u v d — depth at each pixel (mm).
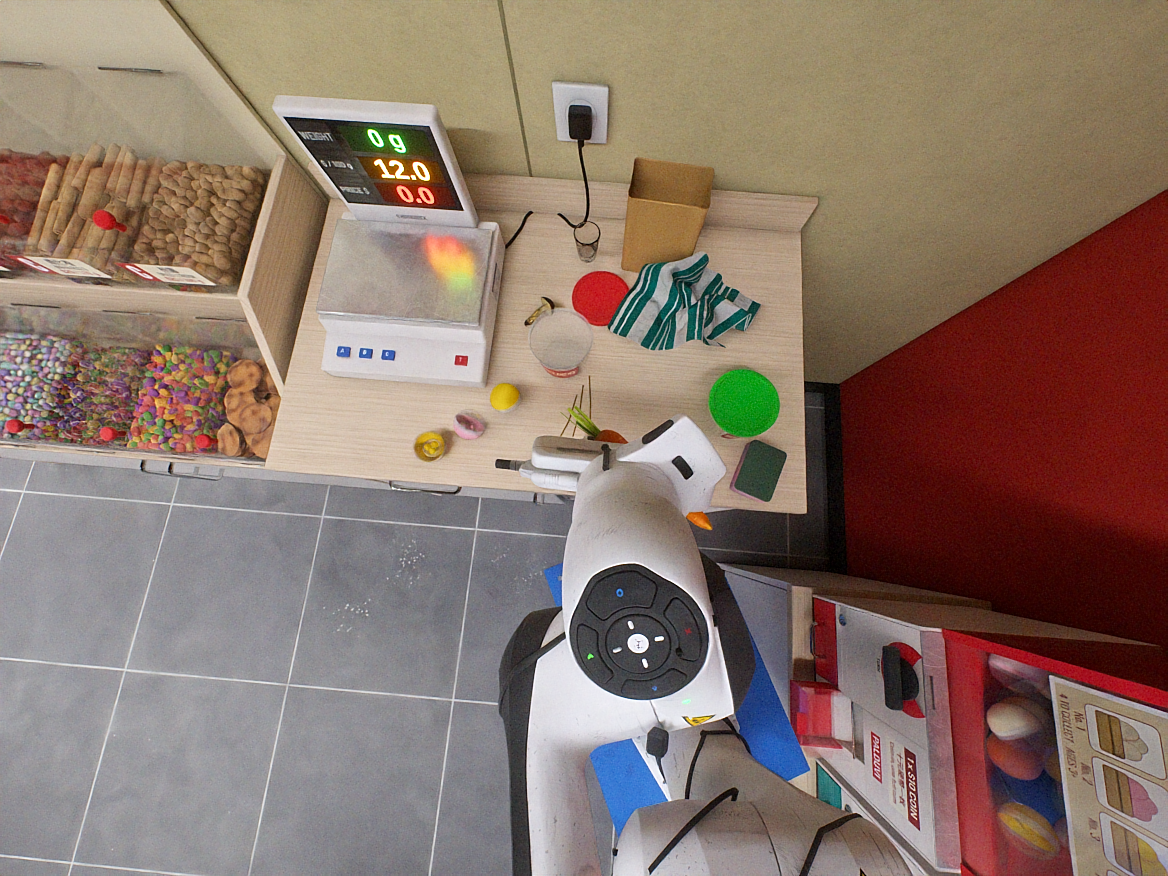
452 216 661
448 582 1474
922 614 703
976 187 671
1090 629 701
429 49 537
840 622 765
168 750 1364
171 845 1310
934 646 577
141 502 1528
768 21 479
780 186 701
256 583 1471
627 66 539
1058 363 785
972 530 938
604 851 1311
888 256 846
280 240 706
